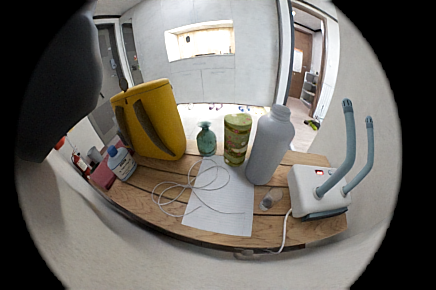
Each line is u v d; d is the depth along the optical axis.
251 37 0.755
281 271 0.084
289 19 0.345
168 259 0.113
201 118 1.539
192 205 0.283
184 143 0.400
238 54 0.969
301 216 0.191
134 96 0.233
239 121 0.260
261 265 0.146
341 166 0.110
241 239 0.208
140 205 0.283
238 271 0.112
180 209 0.276
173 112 0.303
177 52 1.270
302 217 0.192
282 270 0.087
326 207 0.152
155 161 0.409
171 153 0.361
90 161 1.007
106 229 0.096
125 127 0.306
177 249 0.220
